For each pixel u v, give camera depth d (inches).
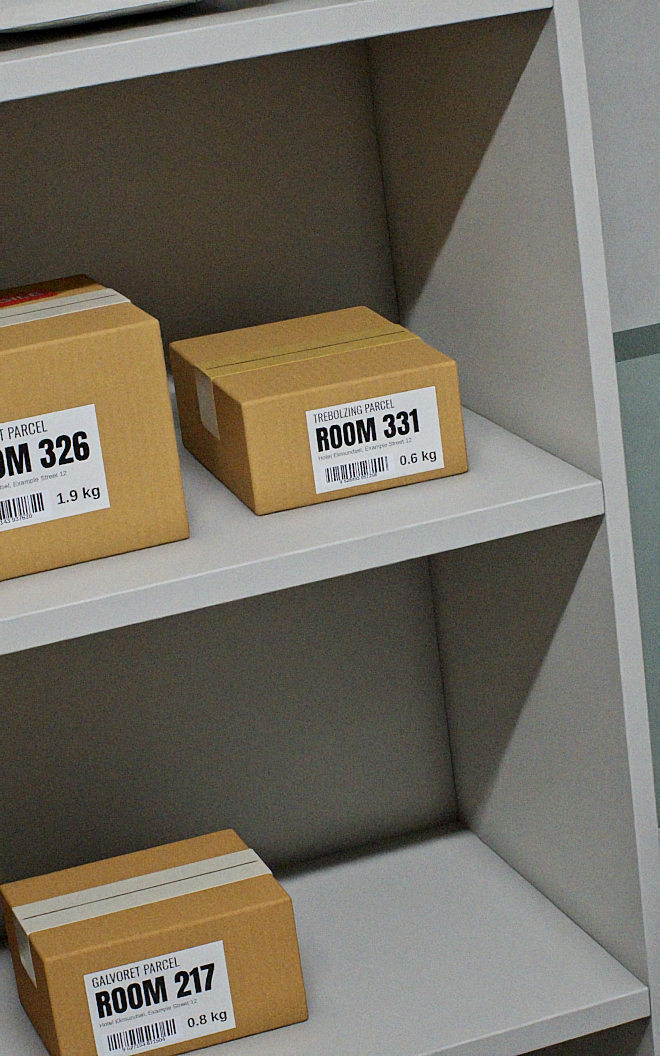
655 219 86.14
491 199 74.53
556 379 73.07
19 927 76.27
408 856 86.40
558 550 75.60
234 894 76.15
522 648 79.86
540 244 72.05
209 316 81.39
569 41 68.19
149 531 70.65
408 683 86.75
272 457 71.87
